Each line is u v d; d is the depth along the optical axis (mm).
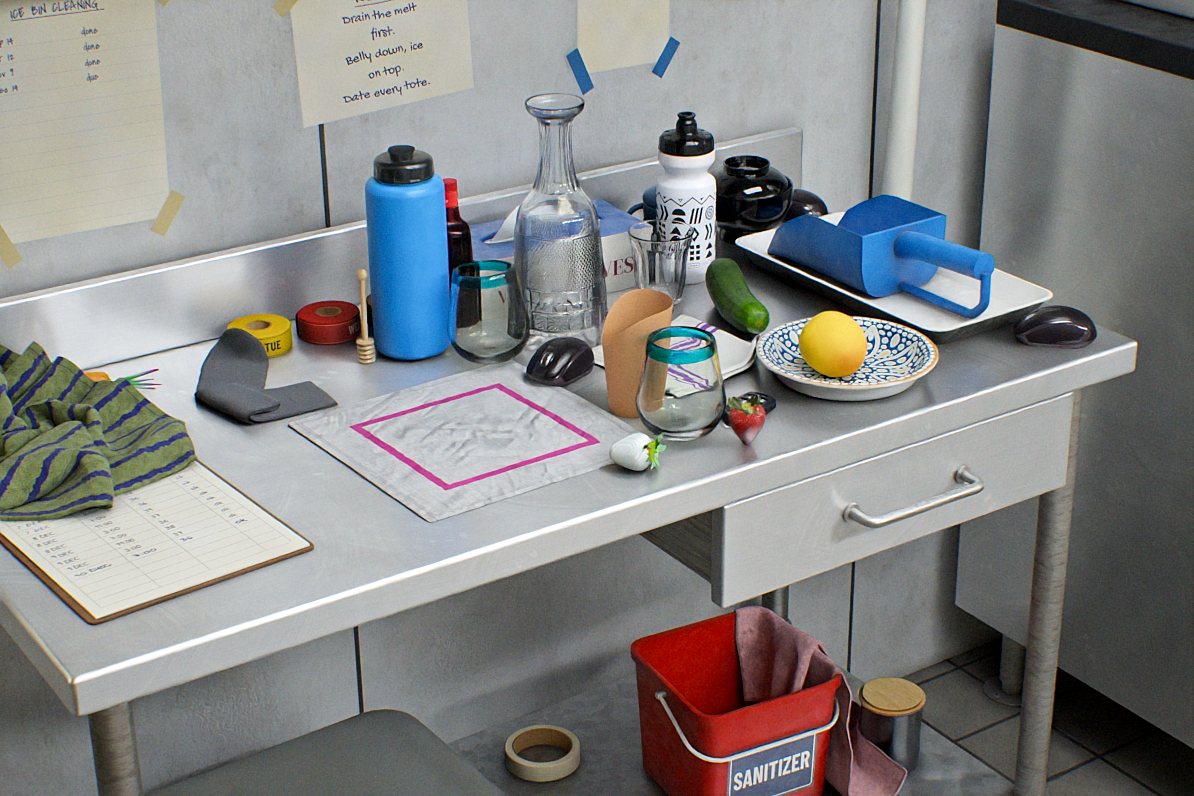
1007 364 2307
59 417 2136
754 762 2570
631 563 2925
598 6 2564
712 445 2124
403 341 2313
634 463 2054
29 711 2458
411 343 2314
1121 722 3223
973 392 2240
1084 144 2791
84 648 1770
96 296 2294
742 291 2403
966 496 2237
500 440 2136
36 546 1929
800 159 2809
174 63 2280
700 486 2054
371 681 2734
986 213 2987
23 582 1877
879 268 2463
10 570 1898
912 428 2200
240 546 1924
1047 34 2798
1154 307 2755
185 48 2281
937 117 2963
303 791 2427
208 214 2366
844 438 2147
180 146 2318
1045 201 2880
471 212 2537
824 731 2608
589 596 2902
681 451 2112
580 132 2620
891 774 2664
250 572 1889
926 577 3298
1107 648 2992
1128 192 2745
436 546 1931
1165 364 2763
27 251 2258
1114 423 2870
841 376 2253
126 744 1826
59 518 1980
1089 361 2327
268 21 2326
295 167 2408
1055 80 2808
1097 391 2883
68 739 2502
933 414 2211
